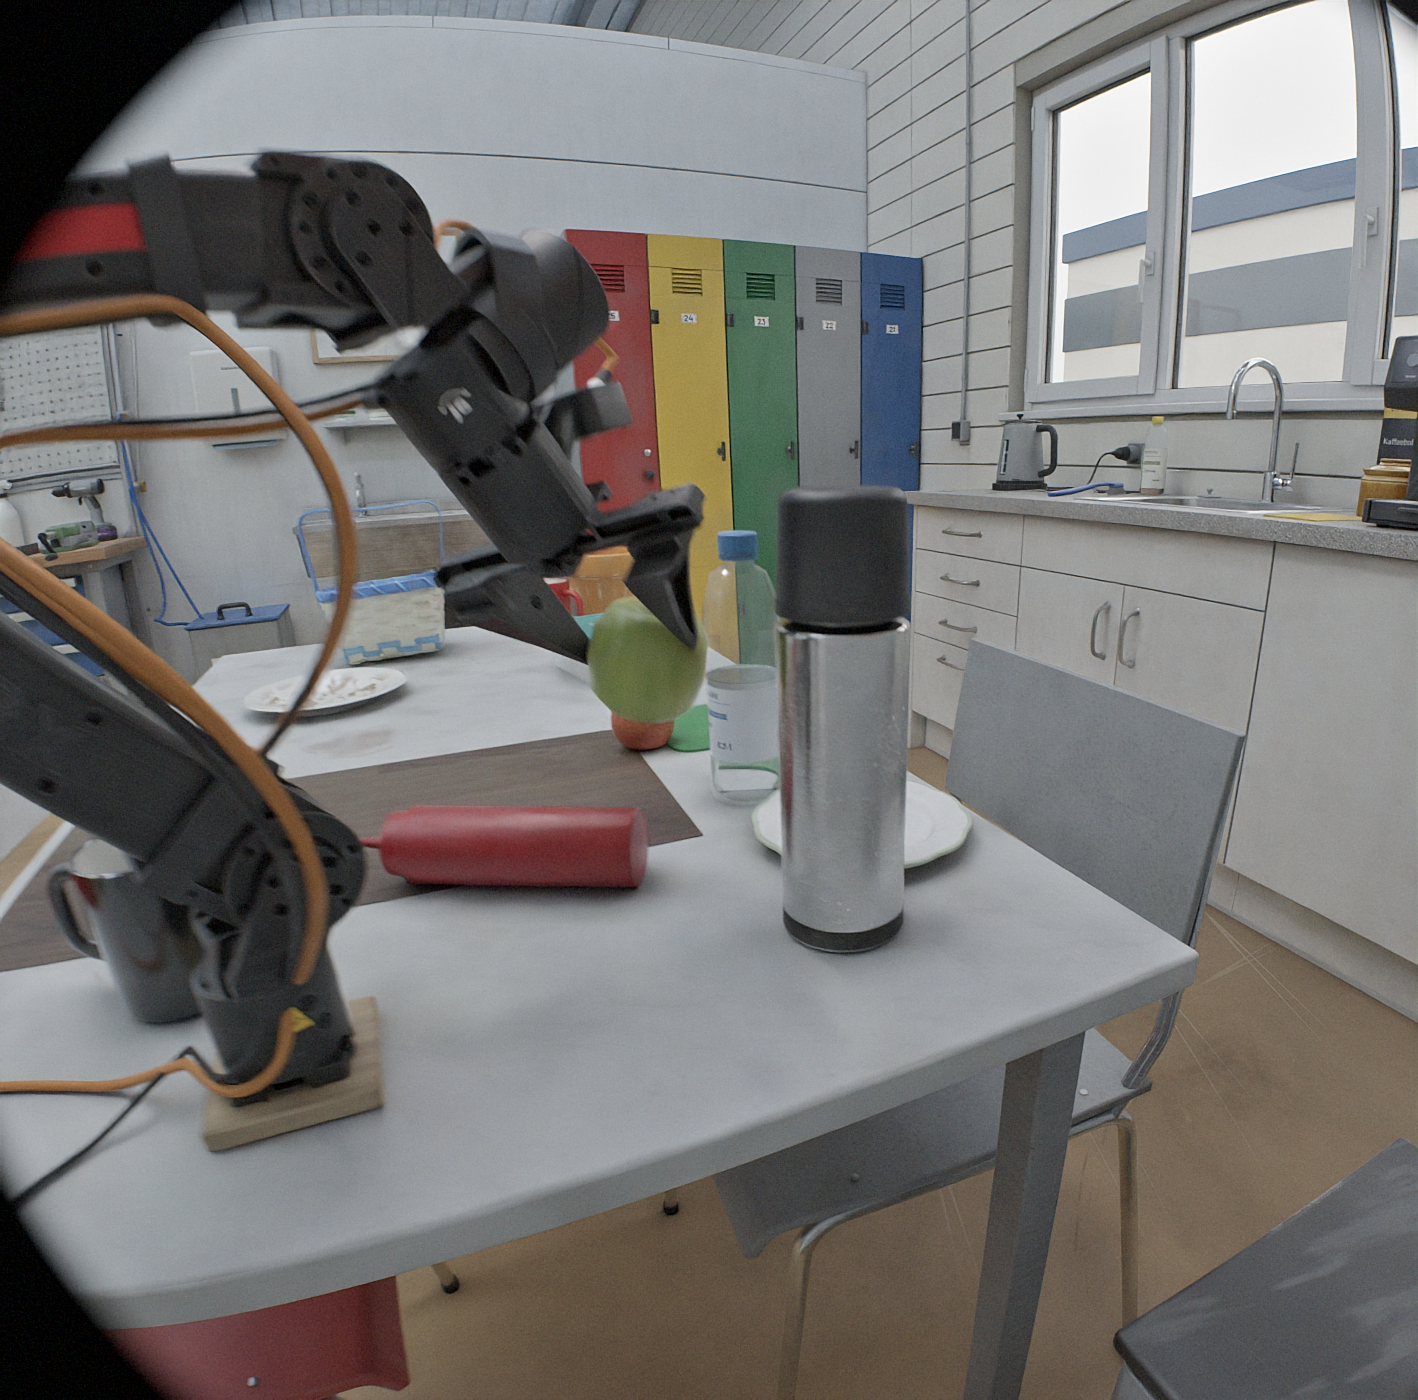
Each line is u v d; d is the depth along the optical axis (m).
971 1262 1.036
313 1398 0.465
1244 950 1.702
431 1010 0.426
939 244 3.216
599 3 5.512
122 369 2.617
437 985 0.448
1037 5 2.461
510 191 3.014
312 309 0.292
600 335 0.401
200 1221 0.288
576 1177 0.324
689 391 3.083
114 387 2.567
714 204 3.359
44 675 0.249
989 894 0.537
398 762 0.787
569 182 3.094
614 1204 0.334
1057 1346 0.915
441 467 0.367
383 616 1.151
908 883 0.553
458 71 2.790
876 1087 0.380
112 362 2.531
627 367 2.959
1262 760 1.631
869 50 3.388
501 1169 0.326
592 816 0.536
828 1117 0.372
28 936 0.474
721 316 3.048
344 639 1.144
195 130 2.459
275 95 2.544
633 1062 0.390
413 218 0.301
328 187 0.280
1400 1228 0.482
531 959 0.473
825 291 3.189
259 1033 0.326
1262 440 2.100
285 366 2.867
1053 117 2.646
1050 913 0.514
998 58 2.688
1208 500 2.160
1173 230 2.304
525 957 0.475
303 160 0.272
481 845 0.526
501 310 0.343
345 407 0.349
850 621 0.408
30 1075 0.352
